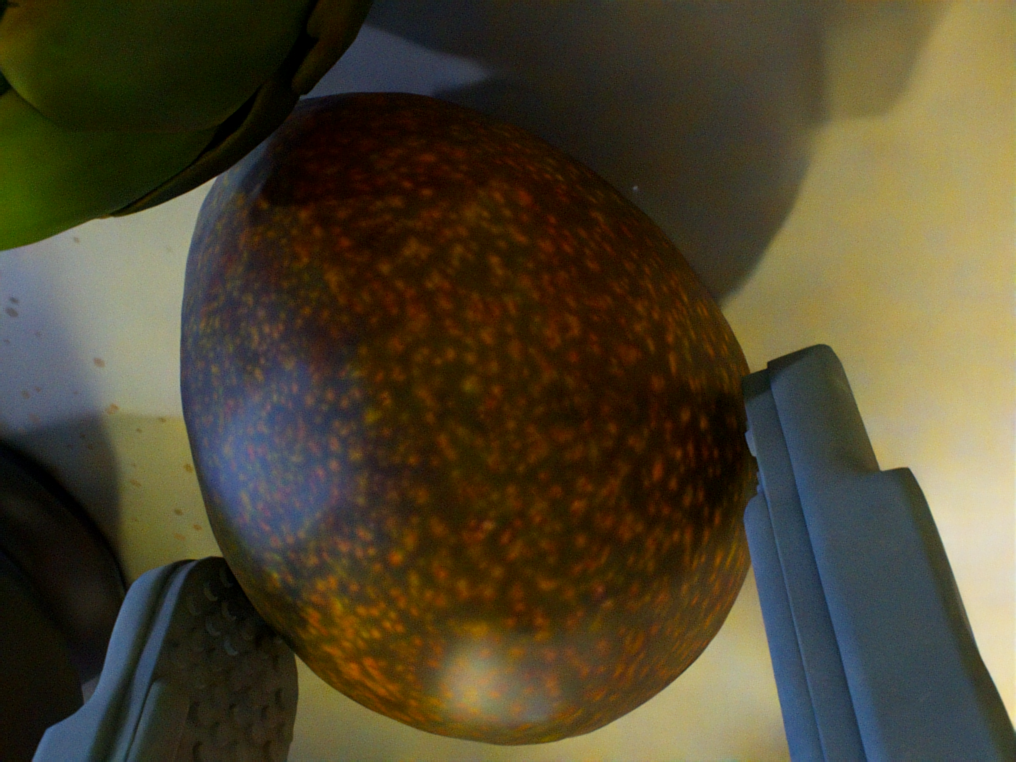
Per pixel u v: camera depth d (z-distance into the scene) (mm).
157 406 231
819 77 159
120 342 224
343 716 265
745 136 167
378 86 180
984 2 148
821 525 108
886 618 98
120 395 232
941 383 178
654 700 232
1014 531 187
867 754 89
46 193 111
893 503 107
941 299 171
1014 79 152
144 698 134
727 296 181
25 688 216
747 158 168
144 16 101
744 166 169
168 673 139
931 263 168
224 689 147
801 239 172
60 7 97
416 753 264
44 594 242
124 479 245
